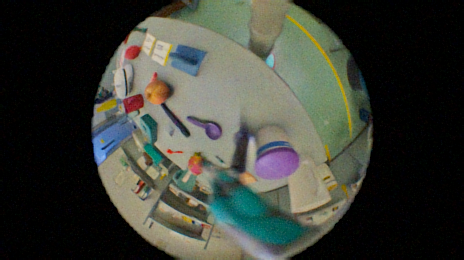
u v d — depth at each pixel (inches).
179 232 23.87
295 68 26.71
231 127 9.54
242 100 7.79
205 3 13.19
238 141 7.40
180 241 22.40
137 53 5.27
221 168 2.66
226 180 2.24
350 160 24.82
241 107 8.16
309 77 26.33
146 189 33.15
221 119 9.32
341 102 23.88
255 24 5.82
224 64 6.39
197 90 8.17
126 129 60.58
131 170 35.21
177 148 14.70
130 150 42.42
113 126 37.79
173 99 9.35
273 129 7.43
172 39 5.18
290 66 27.03
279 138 6.15
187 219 33.54
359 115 18.79
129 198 21.36
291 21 13.79
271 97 7.01
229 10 16.52
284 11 2.30
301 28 14.22
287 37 19.82
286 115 7.44
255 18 4.64
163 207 31.18
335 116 29.11
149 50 5.78
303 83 28.85
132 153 42.84
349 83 16.00
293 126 7.76
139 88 9.67
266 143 6.31
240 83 7.03
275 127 7.73
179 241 22.00
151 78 8.26
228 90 7.59
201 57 5.68
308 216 26.63
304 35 15.94
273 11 2.64
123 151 36.33
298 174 7.33
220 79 7.19
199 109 9.28
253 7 3.00
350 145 29.34
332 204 20.08
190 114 9.91
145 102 10.97
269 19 3.97
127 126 60.76
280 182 13.32
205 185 61.09
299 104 6.54
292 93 6.28
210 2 12.91
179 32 4.71
